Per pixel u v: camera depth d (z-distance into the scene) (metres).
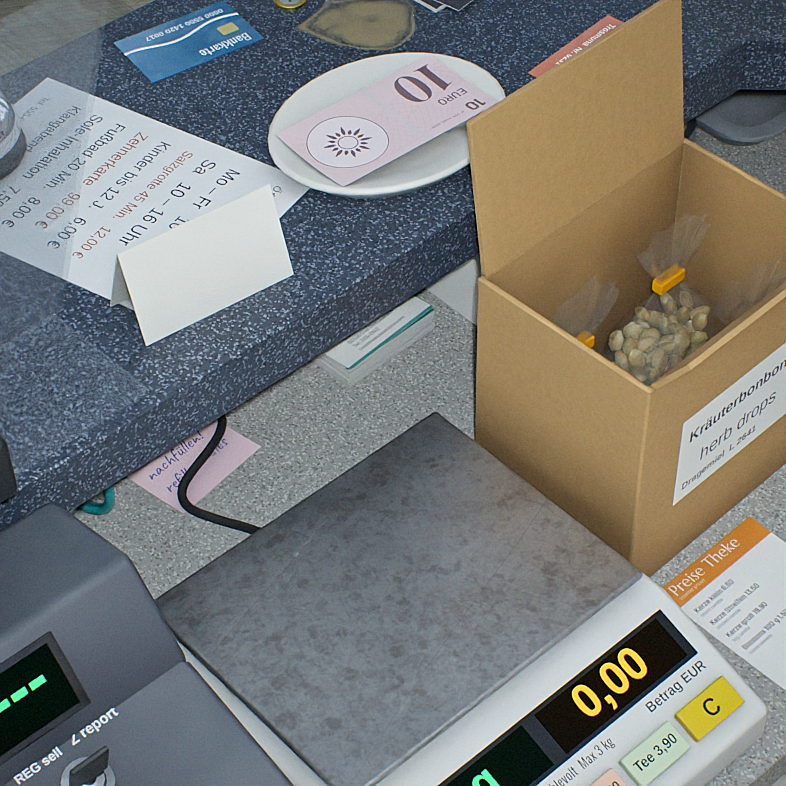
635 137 1.198
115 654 0.959
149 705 0.961
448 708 1.067
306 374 1.357
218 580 1.133
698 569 1.227
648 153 1.215
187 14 1.316
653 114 1.201
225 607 1.119
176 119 1.237
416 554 1.144
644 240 1.268
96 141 1.222
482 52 1.282
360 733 1.057
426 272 1.173
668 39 1.180
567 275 1.219
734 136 1.487
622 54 1.153
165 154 1.212
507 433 1.217
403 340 1.368
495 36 1.294
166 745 0.951
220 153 1.211
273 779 0.950
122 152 1.214
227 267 1.106
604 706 1.095
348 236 1.156
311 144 1.197
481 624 1.107
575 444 1.166
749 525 1.252
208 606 1.119
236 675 1.085
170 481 1.289
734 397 1.170
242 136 1.224
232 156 1.209
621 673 1.107
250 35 1.298
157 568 1.237
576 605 1.116
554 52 1.281
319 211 1.172
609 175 1.195
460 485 1.181
